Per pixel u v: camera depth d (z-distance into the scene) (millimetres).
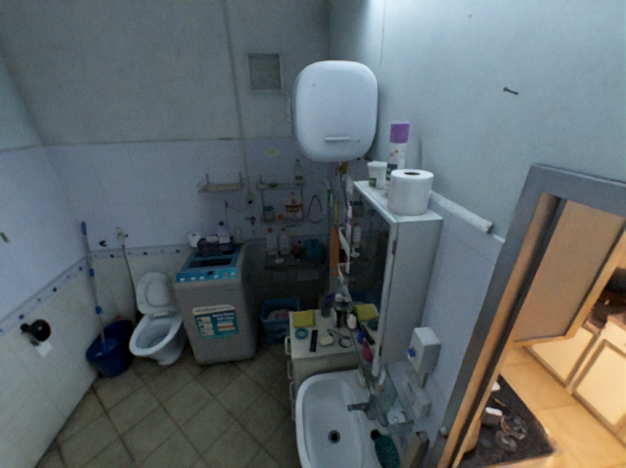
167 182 2285
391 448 1142
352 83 998
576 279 696
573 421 2005
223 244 2328
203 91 2035
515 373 2374
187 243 2561
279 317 2626
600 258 673
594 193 342
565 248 641
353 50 1384
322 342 1498
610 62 325
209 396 2227
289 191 2467
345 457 1241
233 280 2100
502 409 1290
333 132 1066
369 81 1004
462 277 620
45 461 1825
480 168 554
